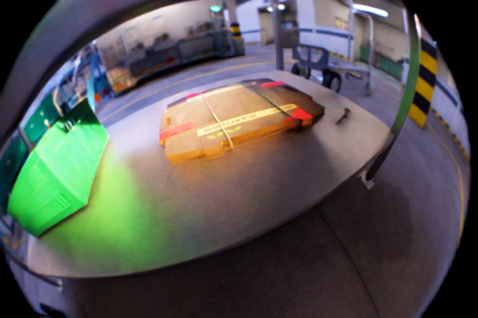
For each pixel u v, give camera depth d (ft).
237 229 0.754
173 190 0.987
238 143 1.166
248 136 1.154
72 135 0.954
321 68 3.128
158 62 9.214
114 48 7.273
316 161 0.964
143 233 0.793
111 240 0.765
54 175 0.631
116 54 7.694
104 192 1.082
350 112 1.349
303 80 2.144
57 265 0.534
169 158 1.115
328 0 6.230
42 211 0.676
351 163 0.894
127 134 1.738
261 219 0.770
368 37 9.403
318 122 1.265
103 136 1.641
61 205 0.814
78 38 0.717
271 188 0.887
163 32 8.145
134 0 0.724
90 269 0.597
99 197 1.050
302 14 9.173
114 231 0.812
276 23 1.856
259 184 0.920
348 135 1.093
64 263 0.575
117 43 6.885
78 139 1.057
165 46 8.129
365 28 8.599
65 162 0.800
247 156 1.093
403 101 0.709
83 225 0.857
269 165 1.006
